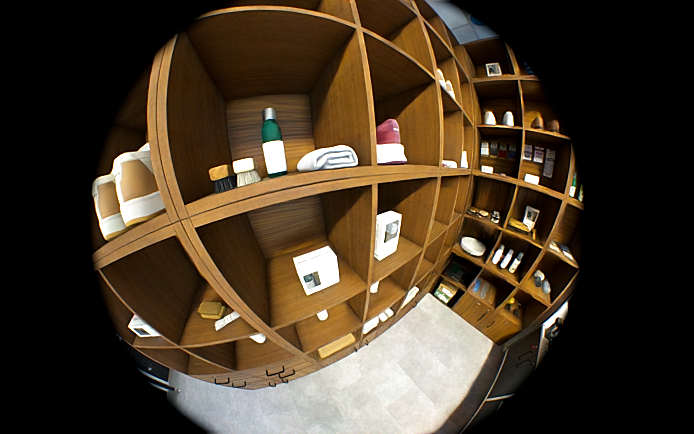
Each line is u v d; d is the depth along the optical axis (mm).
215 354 247
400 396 415
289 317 302
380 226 435
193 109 109
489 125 398
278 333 293
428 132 346
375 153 229
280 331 317
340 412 369
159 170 76
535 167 283
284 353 402
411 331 897
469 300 768
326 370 689
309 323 552
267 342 440
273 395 450
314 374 656
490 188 689
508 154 430
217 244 184
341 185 219
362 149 242
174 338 133
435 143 341
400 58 173
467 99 427
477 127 488
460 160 486
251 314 222
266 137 188
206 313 240
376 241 478
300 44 133
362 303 469
